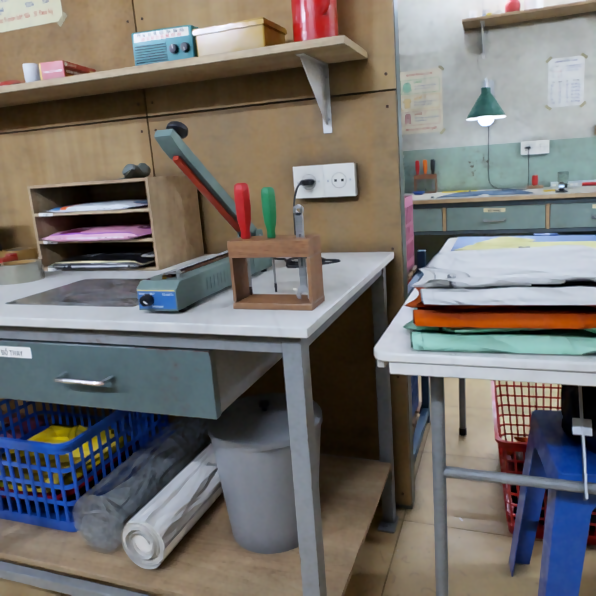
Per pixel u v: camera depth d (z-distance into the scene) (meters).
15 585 1.464
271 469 1.162
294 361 0.885
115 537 1.319
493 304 0.838
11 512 1.403
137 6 1.587
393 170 1.450
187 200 1.572
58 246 1.625
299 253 0.924
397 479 1.642
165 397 0.991
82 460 1.344
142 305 0.969
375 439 1.637
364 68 1.418
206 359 0.944
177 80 1.535
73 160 1.776
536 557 1.434
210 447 1.487
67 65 1.511
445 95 3.711
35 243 1.903
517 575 1.377
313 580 0.967
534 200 3.071
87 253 1.637
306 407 0.899
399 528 1.583
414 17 3.669
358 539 1.252
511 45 3.518
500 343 0.854
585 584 1.334
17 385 1.107
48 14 1.689
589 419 0.982
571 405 1.091
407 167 3.895
